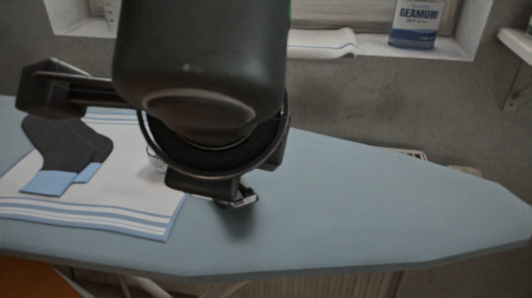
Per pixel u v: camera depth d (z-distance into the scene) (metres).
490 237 0.434
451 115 0.783
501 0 0.647
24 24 0.836
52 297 0.463
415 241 0.427
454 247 0.423
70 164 0.534
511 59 0.699
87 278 1.379
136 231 0.437
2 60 0.901
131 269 0.402
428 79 0.748
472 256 0.430
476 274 1.032
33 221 0.449
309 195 0.492
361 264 0.406
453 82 0.743
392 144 0.846
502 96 0.741
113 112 0.683
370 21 0.841
